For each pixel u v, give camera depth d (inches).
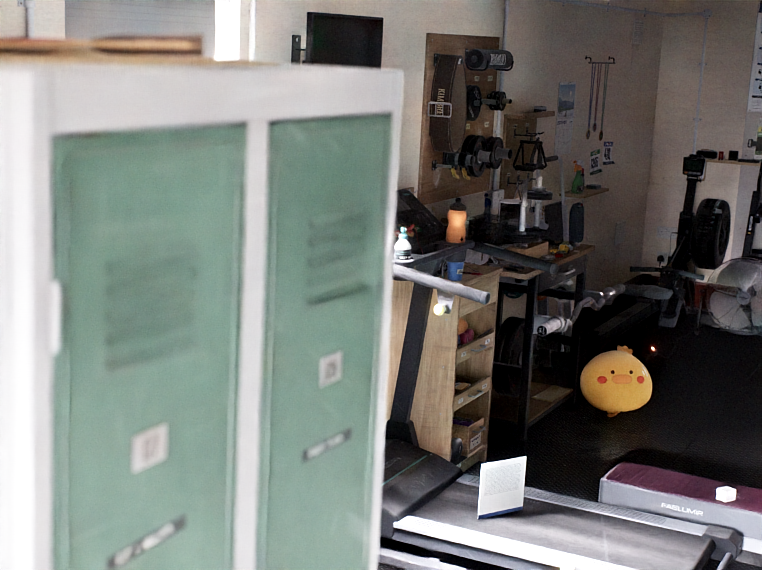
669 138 358.26
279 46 173.21
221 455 45.83
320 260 50.39
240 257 45.20
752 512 180.56
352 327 53.99
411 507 179.31
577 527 177.12
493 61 231.67
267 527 49.63
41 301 36.02
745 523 180.98
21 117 34.76
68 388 37.60
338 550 55.67
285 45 174.58
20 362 36.18
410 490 183.27
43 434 36.87
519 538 172.09
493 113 245.83
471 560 177.68
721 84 349.52
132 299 39.82
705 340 320.78
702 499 184.26
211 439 45.08
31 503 36.85
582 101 297.54
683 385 276.51
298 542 52.16
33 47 43.53
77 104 36.28
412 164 217.09
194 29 159.97
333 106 49.89
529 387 225.24
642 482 190.08
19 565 37.43
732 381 282.06
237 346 45.82
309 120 48.33
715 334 328.20
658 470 195.88
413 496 181.95
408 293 202.28
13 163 35.14
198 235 42.63
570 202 299.70
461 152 225.81
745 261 324.52
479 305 206.86
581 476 214.66
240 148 44.25
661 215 362.69
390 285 56.86
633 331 326.77
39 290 35.88
